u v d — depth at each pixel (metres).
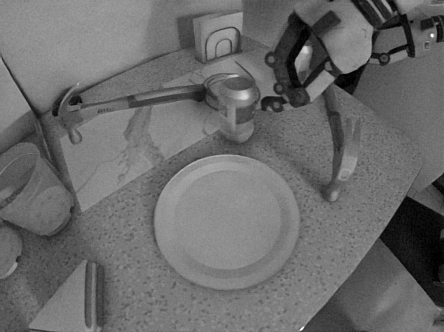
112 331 0.244
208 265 0.300
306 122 0.470
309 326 0.485
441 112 0.861
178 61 0.602
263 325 0.262
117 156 0.403
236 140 0.411
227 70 0.574
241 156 0.396
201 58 0.586
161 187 0.370
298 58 0.456
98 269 0.275
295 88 0.307
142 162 0.397
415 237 0.823
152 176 0.382
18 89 0.365
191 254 0.307
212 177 0.379
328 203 0.364
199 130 0.444
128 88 0.527
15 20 0.291
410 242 0.813
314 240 0.329
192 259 0.302
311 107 0.500
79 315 0.214
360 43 0.203
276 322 0.265
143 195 0.361
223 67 0.582
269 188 0.370
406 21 0.323
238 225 0.334
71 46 0.434
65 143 0.420
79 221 0.328
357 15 0.184
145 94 0.418
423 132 1.004
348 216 0.352
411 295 0.513
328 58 0.243
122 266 0.295
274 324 0.263
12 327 0.217
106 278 0.283
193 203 0.351
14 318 0.225
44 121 0.464
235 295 0.283
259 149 0.422
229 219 0.339
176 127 0.447
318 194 0.373
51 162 0.356
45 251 0.294
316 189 0.378
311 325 0.486
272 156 0.414
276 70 0.281
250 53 0.636
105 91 0.523
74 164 0.390
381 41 0.922
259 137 0.439
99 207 0.344
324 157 0.418
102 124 0.452
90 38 0.455
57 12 0.350
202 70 0.571
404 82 0.951
